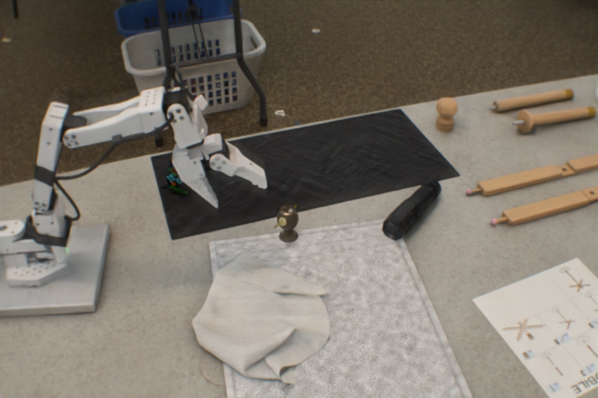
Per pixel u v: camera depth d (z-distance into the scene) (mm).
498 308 857
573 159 1132
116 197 1062
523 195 1051
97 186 1087
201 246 966
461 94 2815
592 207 1023
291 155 1146
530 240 964
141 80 2499
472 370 779
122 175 1110
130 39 2689
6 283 881
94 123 797
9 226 865
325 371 780
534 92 1327
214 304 850
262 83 2905
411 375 772
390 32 3336
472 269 918
